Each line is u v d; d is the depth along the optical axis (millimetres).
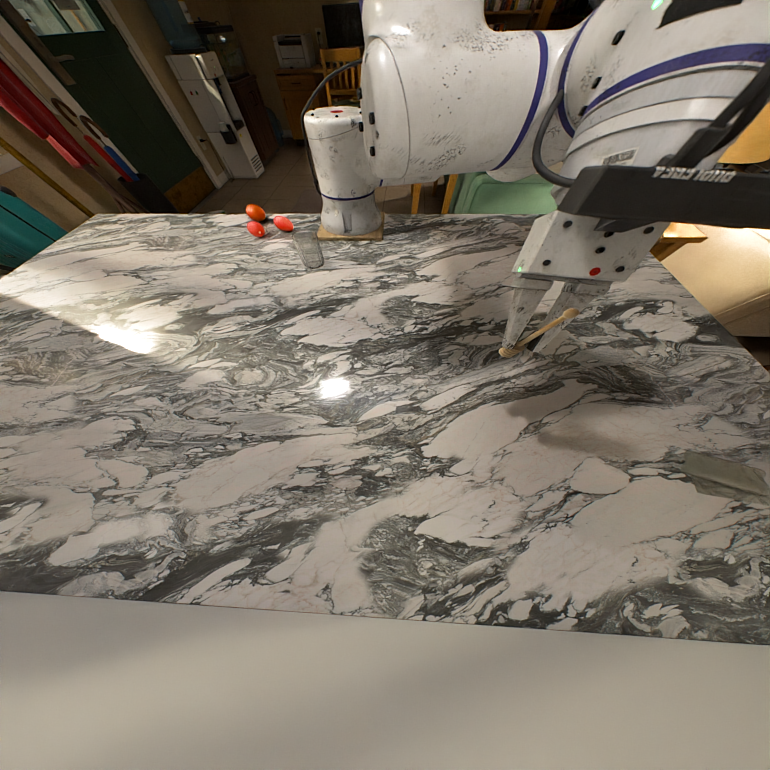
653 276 626
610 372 469
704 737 174
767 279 883
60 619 263
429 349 508
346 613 290
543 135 198
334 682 204
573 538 326
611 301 578
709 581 299
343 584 304
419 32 170
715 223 132
